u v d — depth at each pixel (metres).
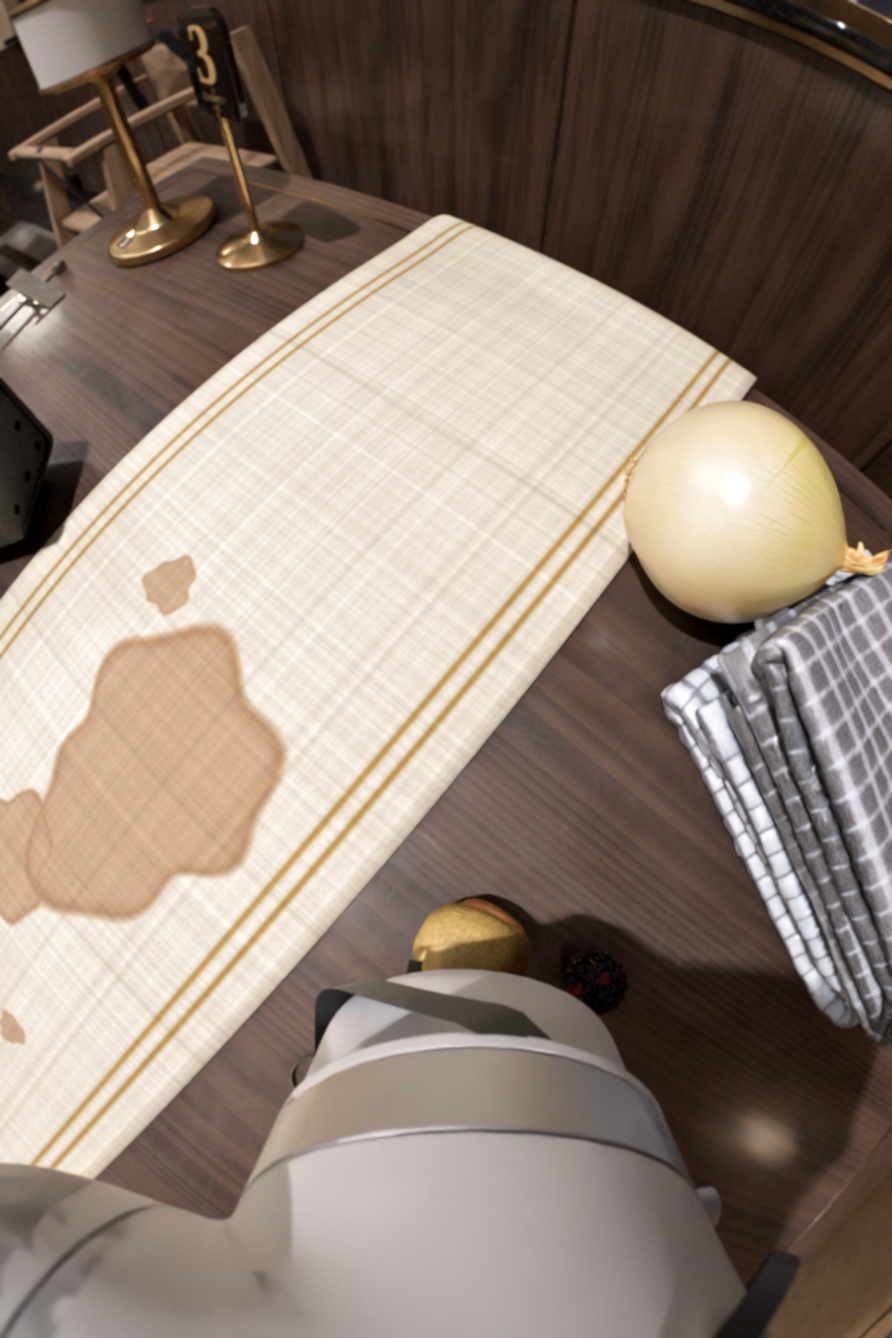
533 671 0.229
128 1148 0.166
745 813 0.197
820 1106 0.173
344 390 0.270
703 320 0.712
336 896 0.205
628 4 0.326
